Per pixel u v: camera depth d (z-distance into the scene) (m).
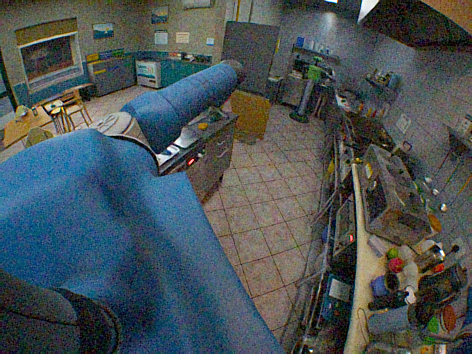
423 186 0.804
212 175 1.581
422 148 0.997
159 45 4.347
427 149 0.926
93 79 3.544
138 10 3.824
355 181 0.998
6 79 1.611
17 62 1.701
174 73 4.053
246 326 0.108
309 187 2.167
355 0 2.041
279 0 2.980
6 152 1.734
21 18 1.267
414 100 1.225
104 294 0.076
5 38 1.169
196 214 0.194
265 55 1.923
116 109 3.339
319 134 3.498
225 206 1.794
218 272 0.145
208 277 0.139
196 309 0.089
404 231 0.554
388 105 1.854
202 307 0.104
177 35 3.913
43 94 2.640
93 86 3.722
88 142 0.118
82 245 0.084
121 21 3.592
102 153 0.119
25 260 0.055
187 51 4.081
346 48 3.267
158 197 0.203
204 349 0.062
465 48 0.398
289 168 2.431
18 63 1.734
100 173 0.096
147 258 0.086
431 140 0.890
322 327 0.764
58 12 1.970
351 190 1.335
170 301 0.073
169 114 0.302
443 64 0.731
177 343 0.056
